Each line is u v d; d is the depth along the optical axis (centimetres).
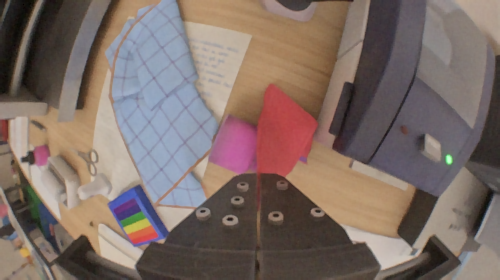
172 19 18.6
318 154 20.6
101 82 22.4
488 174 9.2
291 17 18.6
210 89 20.9
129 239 23.1
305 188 21.2
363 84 10.1
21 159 18.1
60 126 24.7
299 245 5.7
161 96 19.0
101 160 23.9
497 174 7.2
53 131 25.3
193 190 21.7
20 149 28.5
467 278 26.6
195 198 22.1
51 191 19.6
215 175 22.1
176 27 18.9
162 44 18.7
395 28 6.9
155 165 22.2
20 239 56.4
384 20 8.1
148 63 18.7
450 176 9.0
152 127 21.8
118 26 21.1
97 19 17.6
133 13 20.7
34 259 50.4
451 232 14.7
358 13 13.4
